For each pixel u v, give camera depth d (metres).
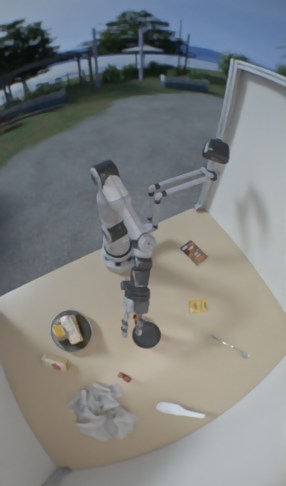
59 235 1.789
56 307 0.706
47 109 4.213
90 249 1.706
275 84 0.302
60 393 0.514
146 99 4.299
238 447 0.221
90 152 2.595
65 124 3.381
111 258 0.716
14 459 0.180
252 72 0.321
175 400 0.515
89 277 0.781
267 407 0.323
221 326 0.665
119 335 0.657
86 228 1.831
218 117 3.694
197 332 0.659
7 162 2.689
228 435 0.303
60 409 0.473
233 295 0.732
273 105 0.361
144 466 0.289
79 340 0.571
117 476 0.247
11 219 1.922
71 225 1.853
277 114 0.369
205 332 0.657
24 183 2.276
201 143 2.785
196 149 2.656
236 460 0.172
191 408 0.491
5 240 1.762
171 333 0.661
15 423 0.345
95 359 0.603
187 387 0.542
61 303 0.717
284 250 0.591
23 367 0.552
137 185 2.155
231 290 0.745
